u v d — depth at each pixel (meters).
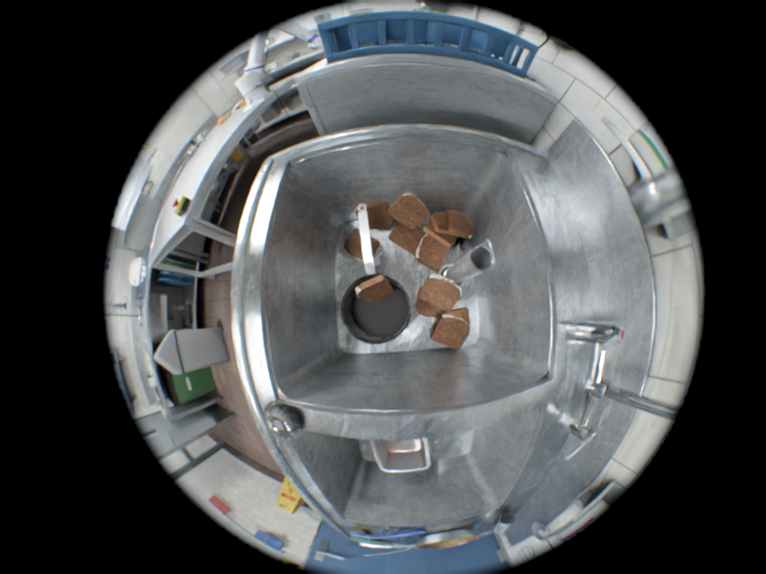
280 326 0.247
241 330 0.192
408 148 0.262
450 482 0.321
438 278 0.437
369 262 0.422
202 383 0.804
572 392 0.187
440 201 0.462
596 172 0.119
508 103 0.154
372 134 0.230
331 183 0.340
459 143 0.242
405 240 0.515
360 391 0.262
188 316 0.813
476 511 0.165
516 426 0.255
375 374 0.340
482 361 0.355
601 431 0.090
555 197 0.221
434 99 0.185
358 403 0.222
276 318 0.239
